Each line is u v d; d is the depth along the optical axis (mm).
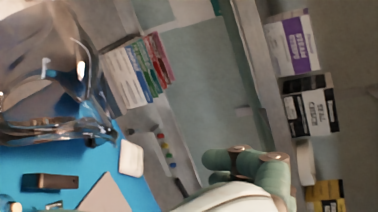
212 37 861
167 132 973
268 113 619
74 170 605
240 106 931
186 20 857
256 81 643
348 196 949
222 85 919
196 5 828
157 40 804
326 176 943
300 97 673
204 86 940
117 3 824
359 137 848
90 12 728
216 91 935
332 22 736
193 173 1017
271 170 108
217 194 79
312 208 804
